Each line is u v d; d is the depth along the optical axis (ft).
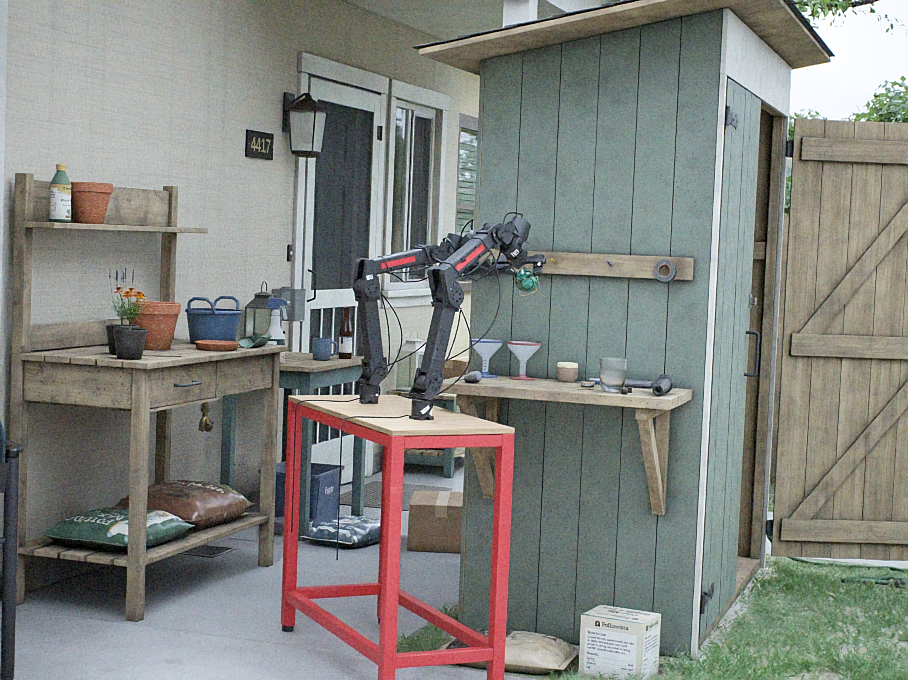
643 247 16.108
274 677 14.929
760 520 20.773
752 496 20.915
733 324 17.183
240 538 21.568
